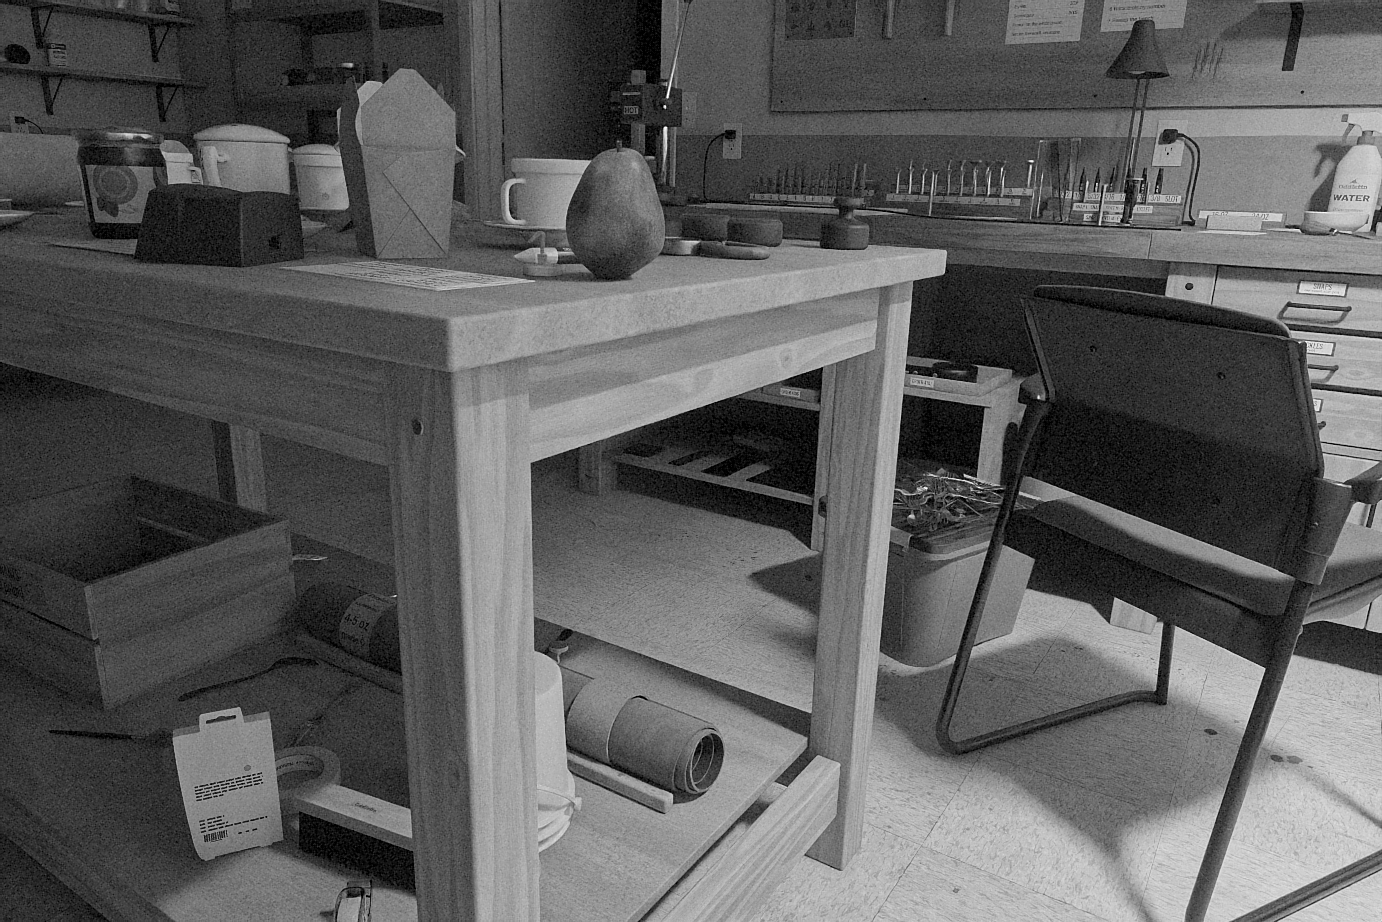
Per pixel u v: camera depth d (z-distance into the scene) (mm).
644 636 2129
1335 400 1906
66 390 4232
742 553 2615
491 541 652
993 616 2114
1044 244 2109
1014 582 2114
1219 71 2430
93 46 4502
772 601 2324
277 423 739
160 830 1168
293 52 4353
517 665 699
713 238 1264
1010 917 1342
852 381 1234
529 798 740
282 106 3872
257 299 640
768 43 3095
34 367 944
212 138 929
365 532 2688
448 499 624
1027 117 2719
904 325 1231
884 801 1586
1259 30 2366
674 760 1221
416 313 562
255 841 1139
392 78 837
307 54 4268
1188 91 2476
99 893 1165
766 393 2645
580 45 4233
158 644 1472
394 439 641
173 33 4790
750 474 2825
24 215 1103
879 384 1215
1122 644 2156
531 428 689
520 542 677
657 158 2935
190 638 1518
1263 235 1907
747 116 3193
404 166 868
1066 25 2594
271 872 1104
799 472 2843
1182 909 1366
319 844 1126
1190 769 1698
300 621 1634
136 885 1079
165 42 4766
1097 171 2651
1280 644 1184
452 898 724
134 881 1085
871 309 1172
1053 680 1990
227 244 777
